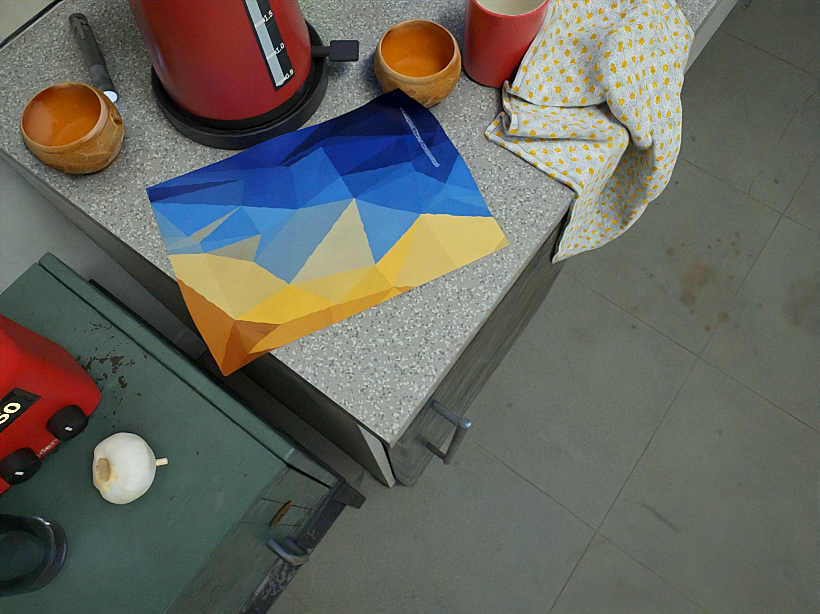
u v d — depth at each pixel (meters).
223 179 0.585
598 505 1.327
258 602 1.101
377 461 0.839
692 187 1.625
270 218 0.569
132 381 0.553
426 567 1.283
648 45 0.573
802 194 1.616
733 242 1.564
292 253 0.555
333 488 0.844
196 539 0.503
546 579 1.274
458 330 0.528
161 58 0.520
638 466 1.358
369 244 0.557
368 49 0.644
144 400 0.546
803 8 1.859
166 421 0.539
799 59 1.785
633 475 1.351
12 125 0.609
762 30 1.826
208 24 0.478
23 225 0.817
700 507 1.325
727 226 1.581
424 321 0.531
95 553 0.500
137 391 0.549
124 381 0.553
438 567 1.283
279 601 1.259
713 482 1.345
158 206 0.574
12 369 0.411
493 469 1.356
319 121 0.610
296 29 0.547
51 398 0.458
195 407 0.544
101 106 0.550
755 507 1.325
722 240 1.566
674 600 1.258
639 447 1.373
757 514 1.320
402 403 0.504
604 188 0.728
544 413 1.402
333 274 0.547
